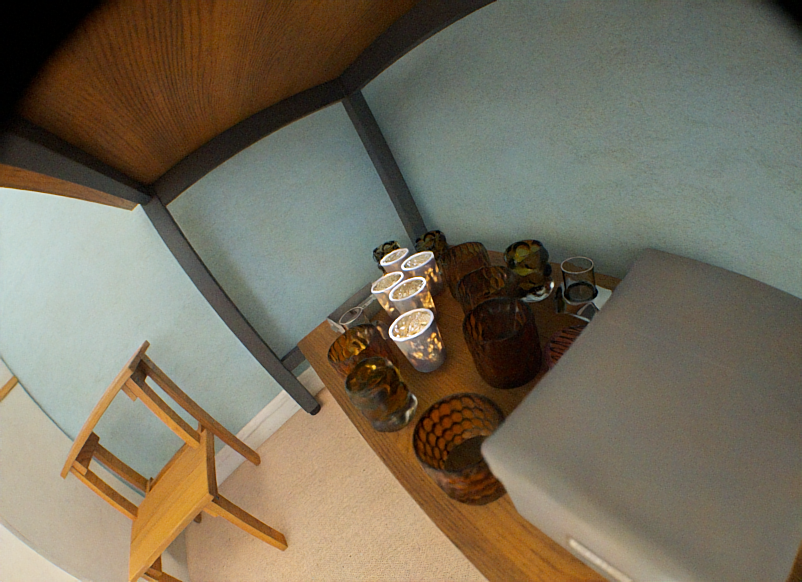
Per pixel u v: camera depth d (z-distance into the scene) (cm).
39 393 35.0
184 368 67.9
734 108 15.4
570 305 43.3
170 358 64.2
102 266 42.3
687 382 17.0
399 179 74.1
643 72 21.4
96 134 11.3
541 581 23.8
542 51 28.7
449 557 48.4
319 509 65.0
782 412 11.8
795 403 11.4
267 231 69.0
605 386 19.7
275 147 59.3
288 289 79.4
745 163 19.8
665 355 19.1
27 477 22.0
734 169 21.8
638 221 41.9
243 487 79.5
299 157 64.4
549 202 54.4
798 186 14.5
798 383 11.9
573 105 34.1
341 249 83.9
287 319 82.7
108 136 13.7
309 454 78.6
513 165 53.6
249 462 86.4
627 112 28.6
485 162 58.2
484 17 27.7
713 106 17.7
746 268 29.6
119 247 44.1
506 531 28.6
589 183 44.2
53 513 26.3
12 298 21.4
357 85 50.2
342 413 84.8
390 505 59.8
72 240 32.8
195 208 54.1
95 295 43.4
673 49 15.2
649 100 24.5
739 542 9.4
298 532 62.3
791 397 11.8
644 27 15.1
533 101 38.3
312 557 56.6
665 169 31.2
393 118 65.2
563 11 20.0
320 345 70.1
